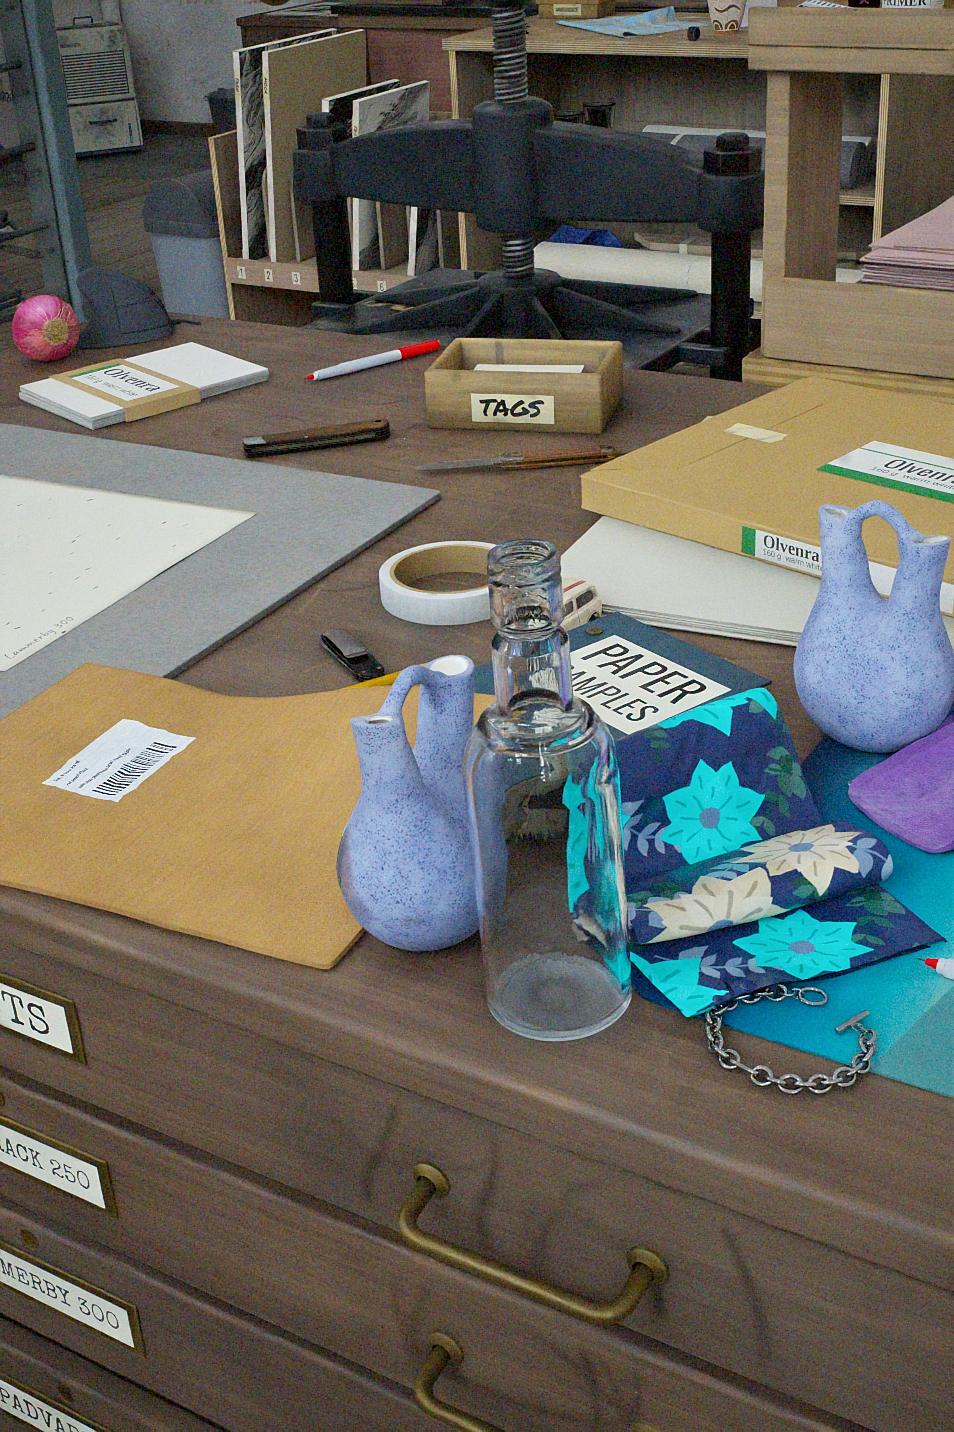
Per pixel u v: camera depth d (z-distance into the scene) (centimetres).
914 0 353.9
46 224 189.0
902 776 90.3
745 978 75.6
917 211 361.9
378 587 117.1
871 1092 70.0
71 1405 108.1
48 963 88.1
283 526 126.3
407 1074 74.7
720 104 398.8
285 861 86.6
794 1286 69.9
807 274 159.5
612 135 184.0
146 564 120.9
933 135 360.7
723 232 179.2
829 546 90.7
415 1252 82.9
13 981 90.2
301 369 162.9
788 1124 68.6
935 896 81.5
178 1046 85.2
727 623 107.8
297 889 84.4
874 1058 71.5
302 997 77.4
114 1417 105.8
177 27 799.1
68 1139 94.5
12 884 86.3
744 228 178.8
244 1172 88.3
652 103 407.3
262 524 126.8
